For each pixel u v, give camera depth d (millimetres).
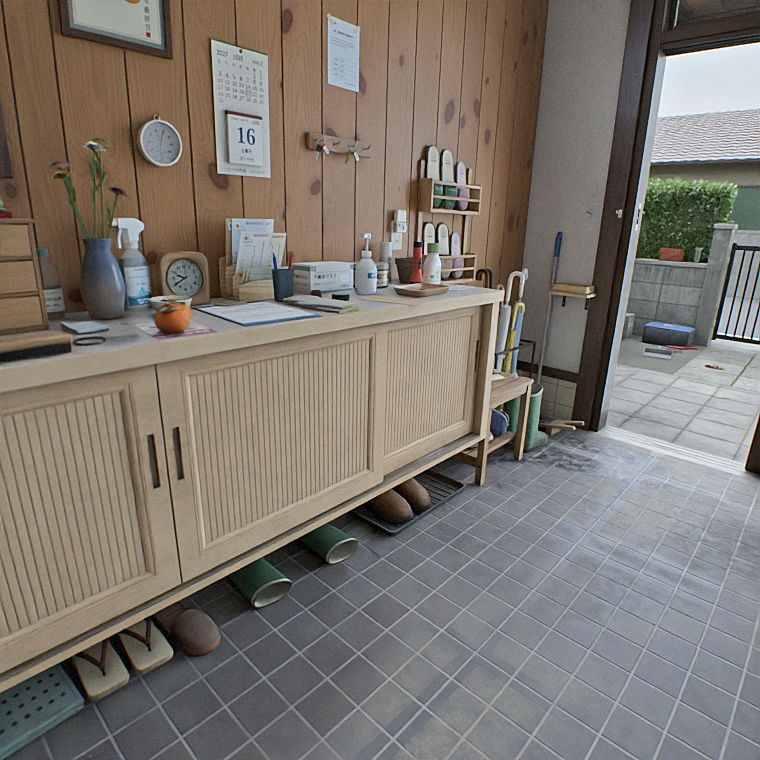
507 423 2423
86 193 1227
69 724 1113
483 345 1963
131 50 1218
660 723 1152
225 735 1108
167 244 1406
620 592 1587
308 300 1413
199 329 1093
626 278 2618
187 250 1453
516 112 2545
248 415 1206
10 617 906
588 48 2454
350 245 1919
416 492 2011
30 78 1088
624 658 1336
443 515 2002
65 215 1205
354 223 1911
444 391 1871
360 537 1849
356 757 1070
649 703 1203
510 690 1239
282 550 1763
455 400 1945
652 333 5116
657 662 1323
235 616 1457
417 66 1957
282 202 1652
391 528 1900
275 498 1332
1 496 853
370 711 1177
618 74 2387
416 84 1976
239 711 1166
